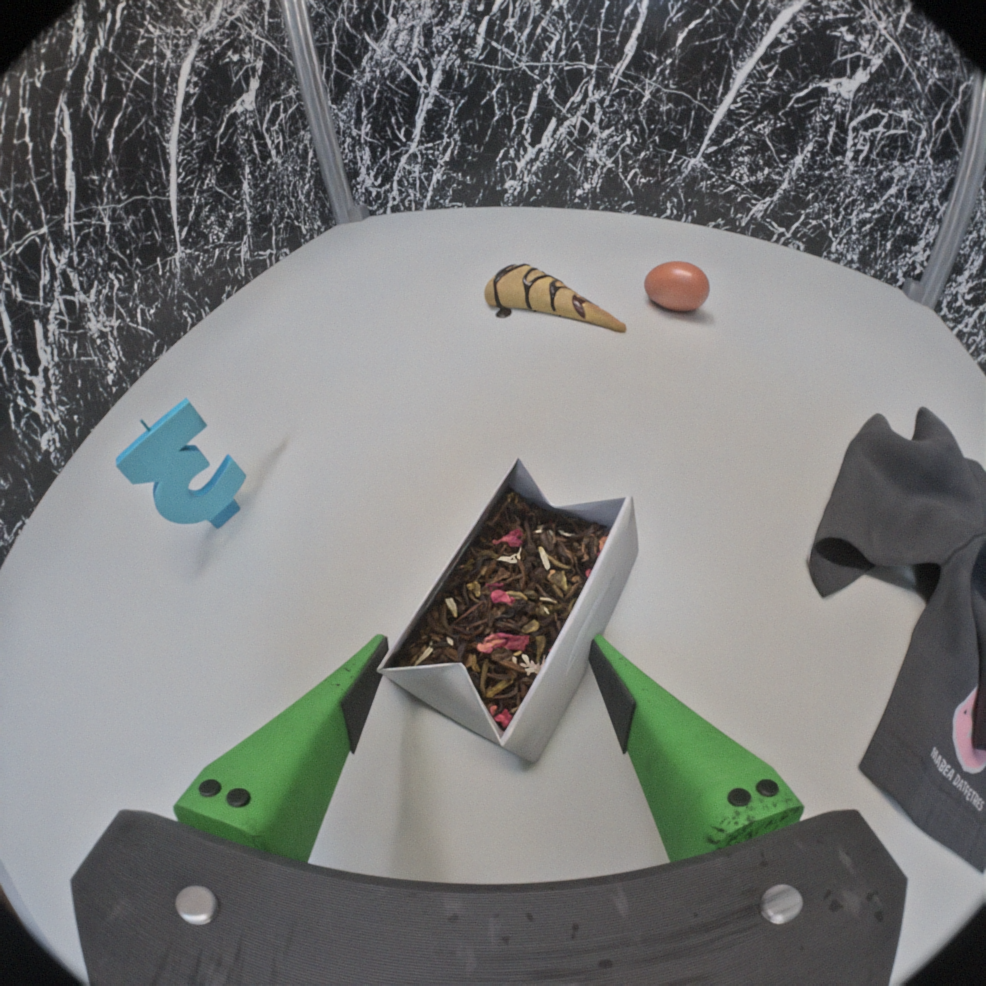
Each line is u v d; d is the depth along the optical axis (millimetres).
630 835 102
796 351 256
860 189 292
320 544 189
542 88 363
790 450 197
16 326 181
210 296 417
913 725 92
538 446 215
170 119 239
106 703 135
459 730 133
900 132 192
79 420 284
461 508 195
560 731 130
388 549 184
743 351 257
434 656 134
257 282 463
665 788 64
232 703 141
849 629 131
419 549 183
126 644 157
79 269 230
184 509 177
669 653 142
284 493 212
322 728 75
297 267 468
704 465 196
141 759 119
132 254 286
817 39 160
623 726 92
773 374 239
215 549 193
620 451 207
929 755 80
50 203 162
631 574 165
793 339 266
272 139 393
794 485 182
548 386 244
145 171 250
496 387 248
